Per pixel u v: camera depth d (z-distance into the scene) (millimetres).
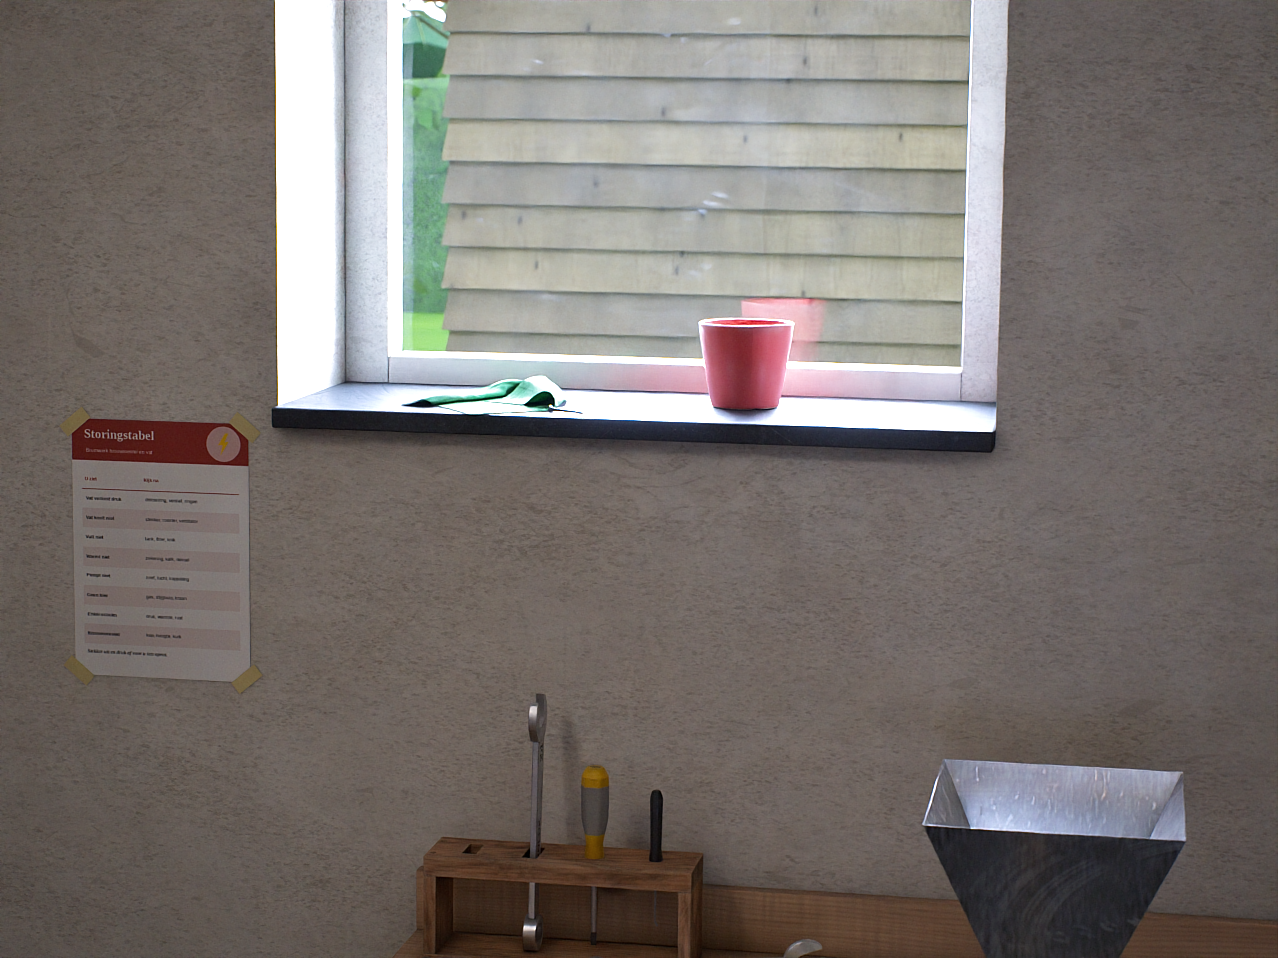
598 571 3035
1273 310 2865
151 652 3141
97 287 3095
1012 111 2886
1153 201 2872
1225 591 2914
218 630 3123
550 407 3026
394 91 3297
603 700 3054
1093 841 2408
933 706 2988
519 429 2998
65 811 3189
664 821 3060
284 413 3044
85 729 3171
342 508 3078
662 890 2939
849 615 2991
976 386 3192
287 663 3115
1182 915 2962
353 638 3097
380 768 3112
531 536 3043
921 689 2987
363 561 3082
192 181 3058
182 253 3071
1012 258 2906
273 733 3130
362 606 3090
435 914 2990
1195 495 2906
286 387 3102
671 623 3028
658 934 3059
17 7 3067
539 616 3054
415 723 3097
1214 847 2953
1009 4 2871
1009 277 2910
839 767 3016
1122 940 2441
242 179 3047
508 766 3084
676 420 2970
